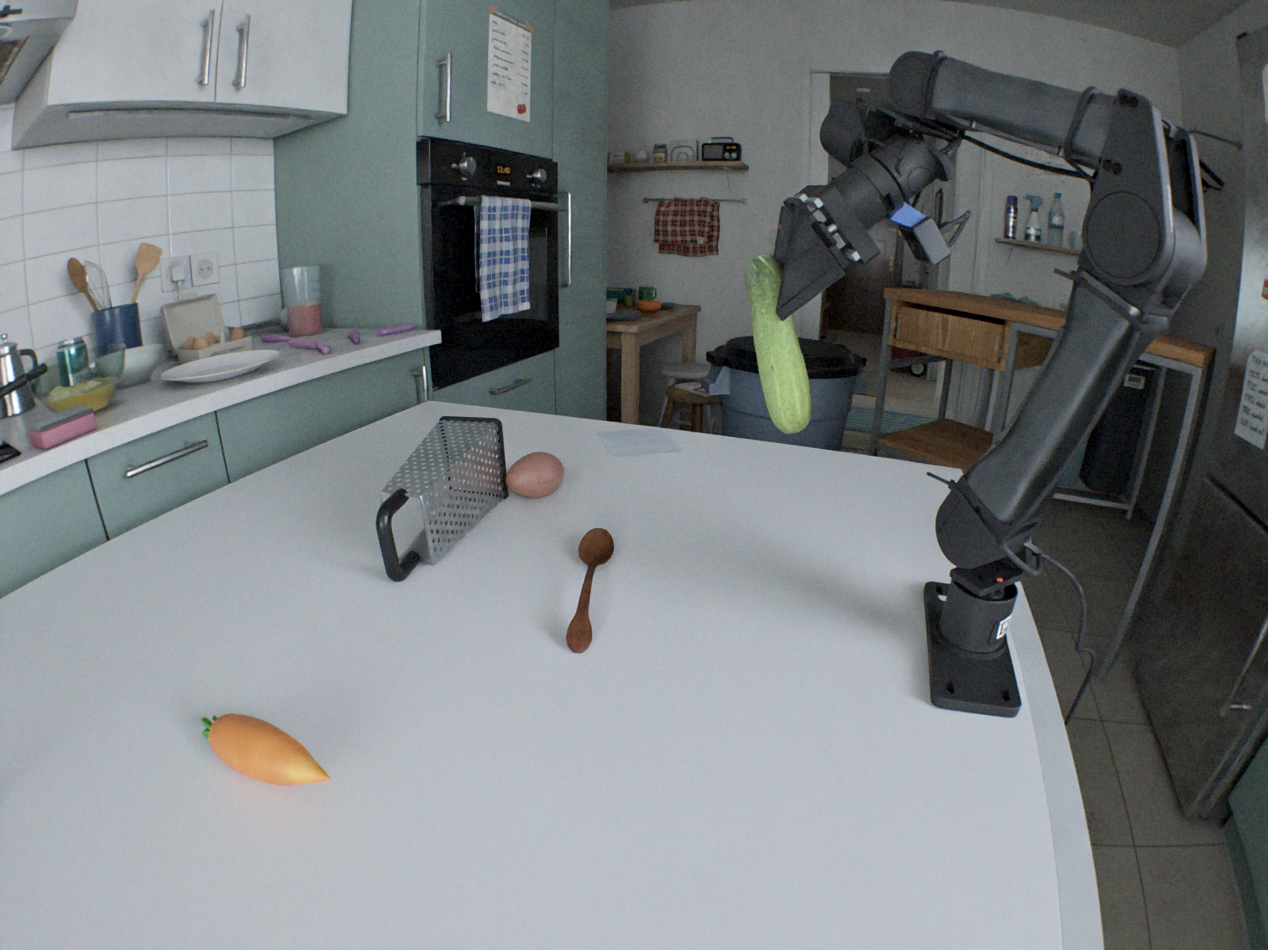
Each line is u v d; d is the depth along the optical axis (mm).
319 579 583
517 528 709
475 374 1527
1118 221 276
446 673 462
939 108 400
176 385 887
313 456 931
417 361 1340
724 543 682
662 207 3119
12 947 135
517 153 1575
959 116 388
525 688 451
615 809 345
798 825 330
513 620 536
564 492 811
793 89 2721
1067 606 1814
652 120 3041
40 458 552
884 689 446
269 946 223
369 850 299
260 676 433
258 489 797
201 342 1041
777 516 748
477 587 586
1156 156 239
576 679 464
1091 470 2487
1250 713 764
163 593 528
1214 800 836
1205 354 1086
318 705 412
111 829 258
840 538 692
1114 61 2006
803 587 593
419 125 1189
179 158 1104
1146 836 905
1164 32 1698
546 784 362
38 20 409
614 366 3634
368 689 436
